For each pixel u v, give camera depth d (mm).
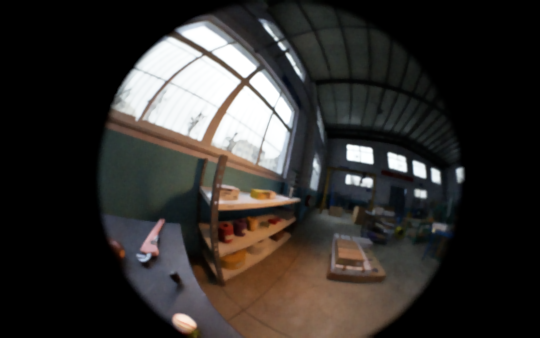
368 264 441
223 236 534
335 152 9285
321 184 8092
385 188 5461
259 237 806
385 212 1230
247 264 696
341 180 8560
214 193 404
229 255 619
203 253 562
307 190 3034
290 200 1286
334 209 4572
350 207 7539
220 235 532
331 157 9478
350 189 7882
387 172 5454
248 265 686
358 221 2888
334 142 9455
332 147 9534
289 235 1665
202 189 569
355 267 494
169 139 320
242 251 754
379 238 1092
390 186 5058
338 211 4397
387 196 5160
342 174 8586
